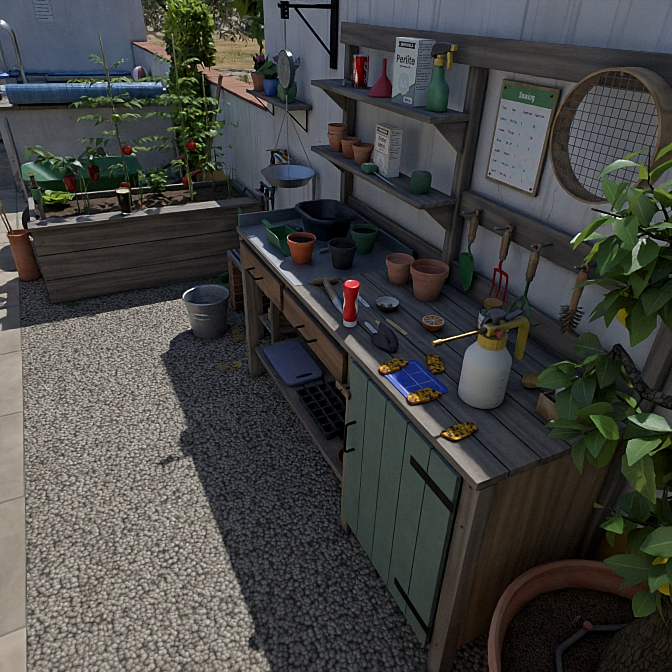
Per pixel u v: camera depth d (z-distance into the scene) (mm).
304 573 2006
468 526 1341
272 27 3199
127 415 2724
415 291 2006
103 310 3611
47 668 1716
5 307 3615
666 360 1372
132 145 5871
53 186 4136
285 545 2104
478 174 1899
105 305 3669
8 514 2203
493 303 1778
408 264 2053
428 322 1805
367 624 1852
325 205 2632
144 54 6853
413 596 1670
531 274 1634
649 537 901
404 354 1698
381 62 2283
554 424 958
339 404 2457
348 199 2735
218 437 2605
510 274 1861
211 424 2683
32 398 2820
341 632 1827
